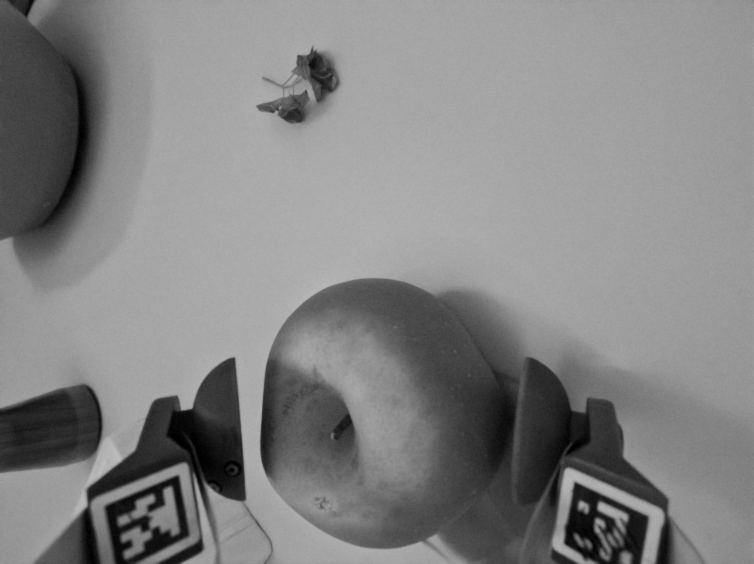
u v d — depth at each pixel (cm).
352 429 13.7
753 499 12.5
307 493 12.6
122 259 31.3
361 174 20.5
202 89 27.4
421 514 11.9
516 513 16.0
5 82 27.5
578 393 15.1
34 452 28.4
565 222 15.7
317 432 13.5
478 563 16.6
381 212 19.8
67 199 36.4
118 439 23.7
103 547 8.4
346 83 21.3
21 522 37.6
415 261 18.8
